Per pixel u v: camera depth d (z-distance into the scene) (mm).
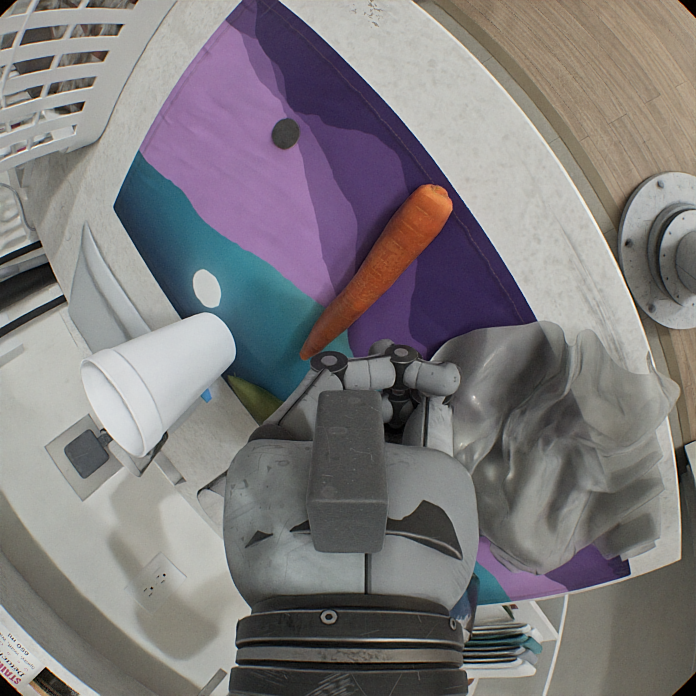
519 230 204
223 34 214
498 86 167
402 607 66
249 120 244
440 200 194
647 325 895
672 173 634
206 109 254
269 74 220
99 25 194
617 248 860
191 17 213
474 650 636
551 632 610
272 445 100
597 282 193
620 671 520
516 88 790
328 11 180
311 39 195
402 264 225
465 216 215
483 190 203
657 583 722
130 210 346
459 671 55
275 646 57
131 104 284
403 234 209
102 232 390
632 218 763
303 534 77
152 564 508
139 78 265
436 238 229
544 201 189
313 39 195
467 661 616
